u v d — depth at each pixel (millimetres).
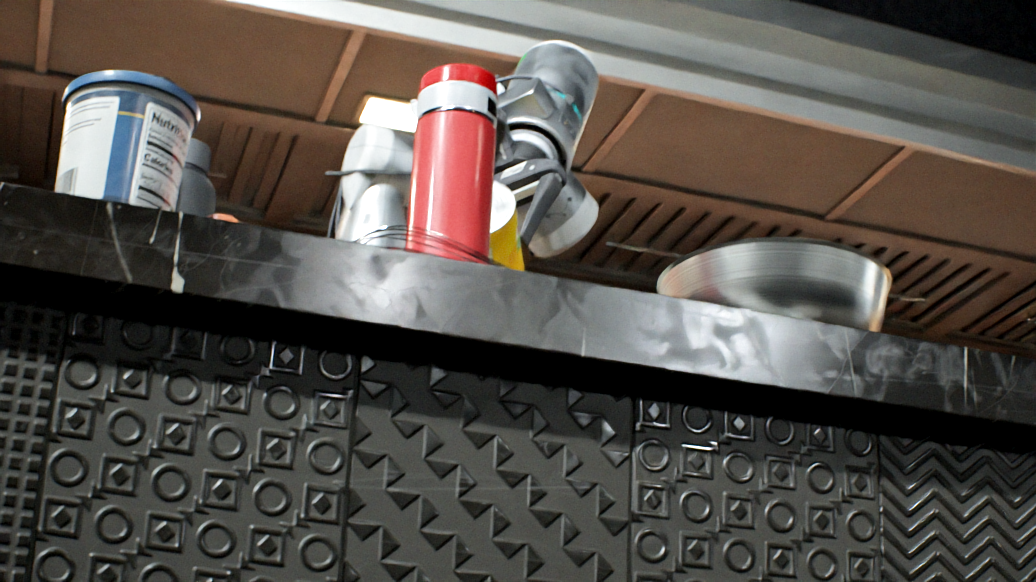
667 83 2840
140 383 1021
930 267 3669
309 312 1047
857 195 3330
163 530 990
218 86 3027
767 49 2898
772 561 1120
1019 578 1182
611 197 3409
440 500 1058
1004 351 4100
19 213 1006
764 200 3387
